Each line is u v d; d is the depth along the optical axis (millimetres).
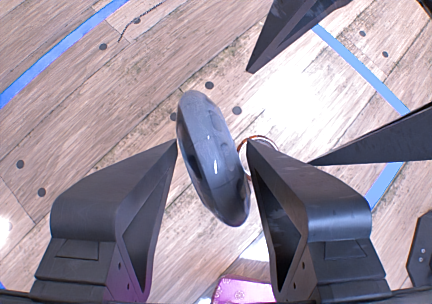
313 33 494
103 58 447
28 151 400
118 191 80
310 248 71
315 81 470
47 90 425
